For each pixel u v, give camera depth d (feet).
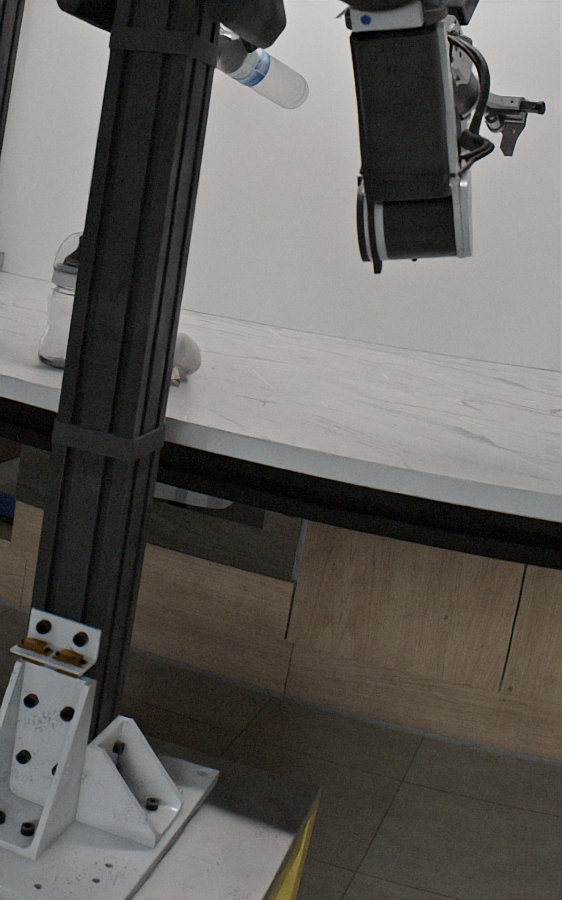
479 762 4.920
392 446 2.821
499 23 5.071
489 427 3.199
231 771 2.442
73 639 2.154
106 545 2.199
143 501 2.321
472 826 4.242
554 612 4.932
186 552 5.838
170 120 2.341
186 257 2.454
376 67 2.304
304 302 5.220
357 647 5.348
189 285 5.506
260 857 2.033
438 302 4.929
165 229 2.311
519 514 2.426
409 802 4.483
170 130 2.337
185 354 3.441
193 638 5.982
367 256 2.439
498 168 4.935
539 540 2.443
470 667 5.050
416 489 2.553
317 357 4.371
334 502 2.698
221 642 5.900
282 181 5.401
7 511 6.958
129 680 5.701
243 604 5.694
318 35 5.473
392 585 5.351
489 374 4.355
